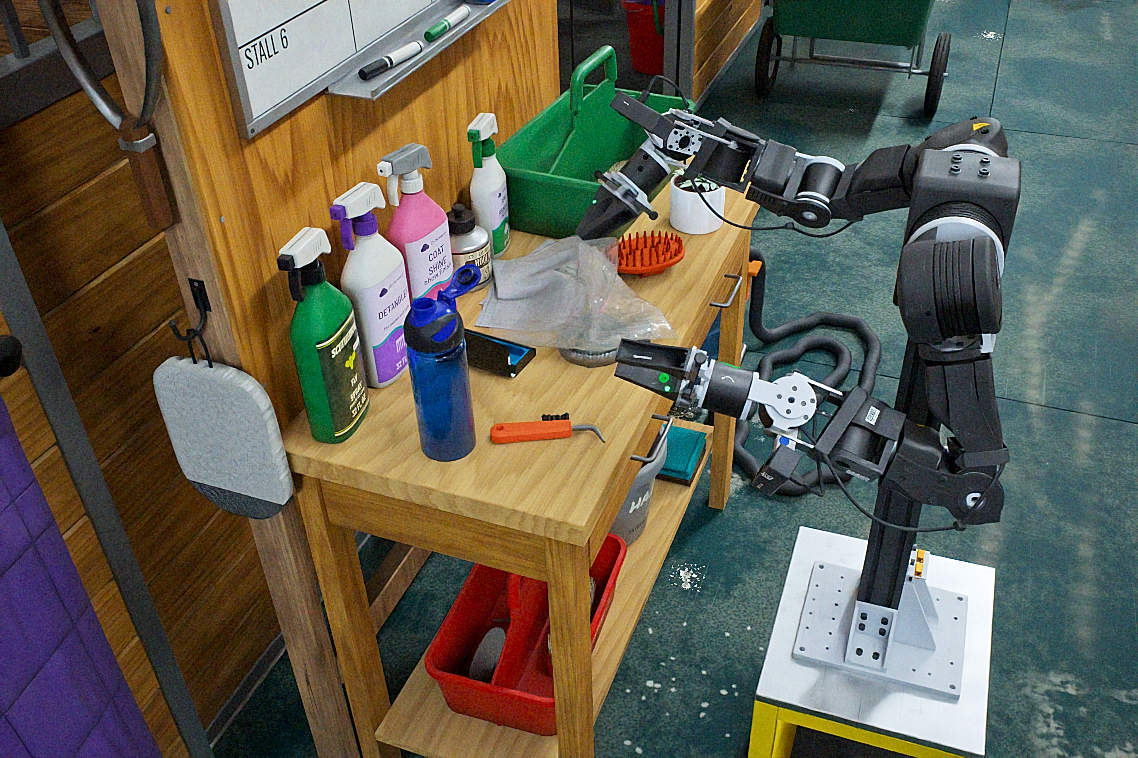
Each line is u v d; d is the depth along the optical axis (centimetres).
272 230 131.7
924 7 380.6
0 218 126.9
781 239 355.0
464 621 190.0
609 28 529.1
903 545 148.5
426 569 238.7
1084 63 475.9
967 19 527.9
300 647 167.7
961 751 145.1
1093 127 420.3
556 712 157.4
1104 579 230.8
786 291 328.7
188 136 114.2
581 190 173.8
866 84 463.0
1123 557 235.8
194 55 112.6
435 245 153.8
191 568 187.8
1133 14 527.1
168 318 170.0
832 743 171.4
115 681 133.7
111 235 154.4
